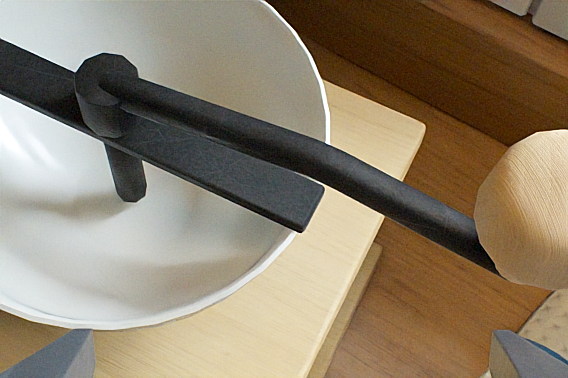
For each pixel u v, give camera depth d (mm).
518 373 119
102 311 220
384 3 359
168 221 251
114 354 239
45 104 215
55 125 252
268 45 239
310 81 227
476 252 183
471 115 385
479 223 165
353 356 347
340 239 256
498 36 341
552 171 154
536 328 343
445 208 185
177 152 211
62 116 214
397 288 360
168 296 224
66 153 254
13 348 239
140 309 220
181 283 229
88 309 220
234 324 244
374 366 346
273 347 241
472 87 370
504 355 127
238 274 222
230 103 251
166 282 231
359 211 259
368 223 258
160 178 257
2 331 240
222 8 242
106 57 203
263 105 246
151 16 251
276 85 242
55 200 249
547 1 325
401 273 363
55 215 247
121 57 203
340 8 377
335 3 376
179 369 238
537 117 362
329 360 335
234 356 240
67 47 251
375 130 271
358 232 257
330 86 277
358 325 353
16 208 239
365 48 389
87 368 132
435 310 357
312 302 247
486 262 184
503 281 363
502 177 157
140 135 212
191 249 242
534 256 155
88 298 224
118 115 202
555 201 152
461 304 358
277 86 242
